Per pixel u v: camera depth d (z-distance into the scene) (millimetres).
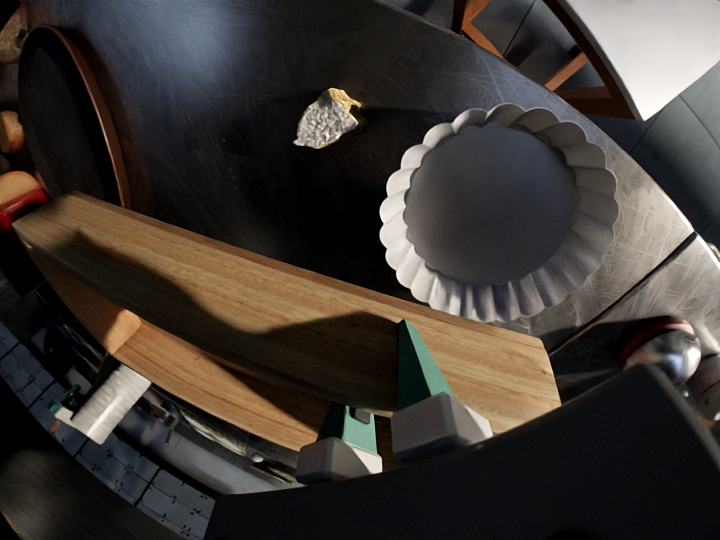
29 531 63
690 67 145
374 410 75
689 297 151
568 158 132
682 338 147
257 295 93
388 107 148
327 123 144
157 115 187
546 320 209
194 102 173
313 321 90
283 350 78
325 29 127
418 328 97
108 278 79
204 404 169
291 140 177
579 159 122
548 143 133
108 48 151
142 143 210
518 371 89
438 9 620
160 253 97
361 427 77
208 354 194
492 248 183
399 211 176
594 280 174
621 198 135
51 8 120
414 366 68
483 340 99
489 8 579
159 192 244
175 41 144
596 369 228
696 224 698
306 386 75
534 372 90
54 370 1232
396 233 182
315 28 127
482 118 121
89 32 141
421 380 62
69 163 257
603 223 126
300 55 139
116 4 124
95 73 169
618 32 162
